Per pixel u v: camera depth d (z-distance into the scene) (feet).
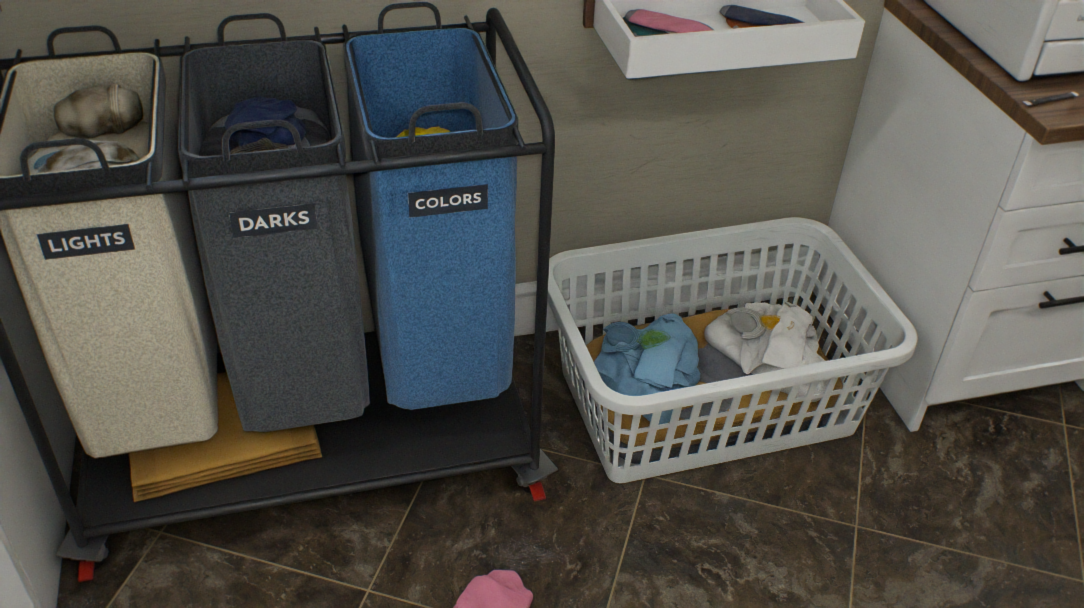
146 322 5.160
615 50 5.946
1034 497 6.788
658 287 7.409
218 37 5.498
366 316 7.383
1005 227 6.010
